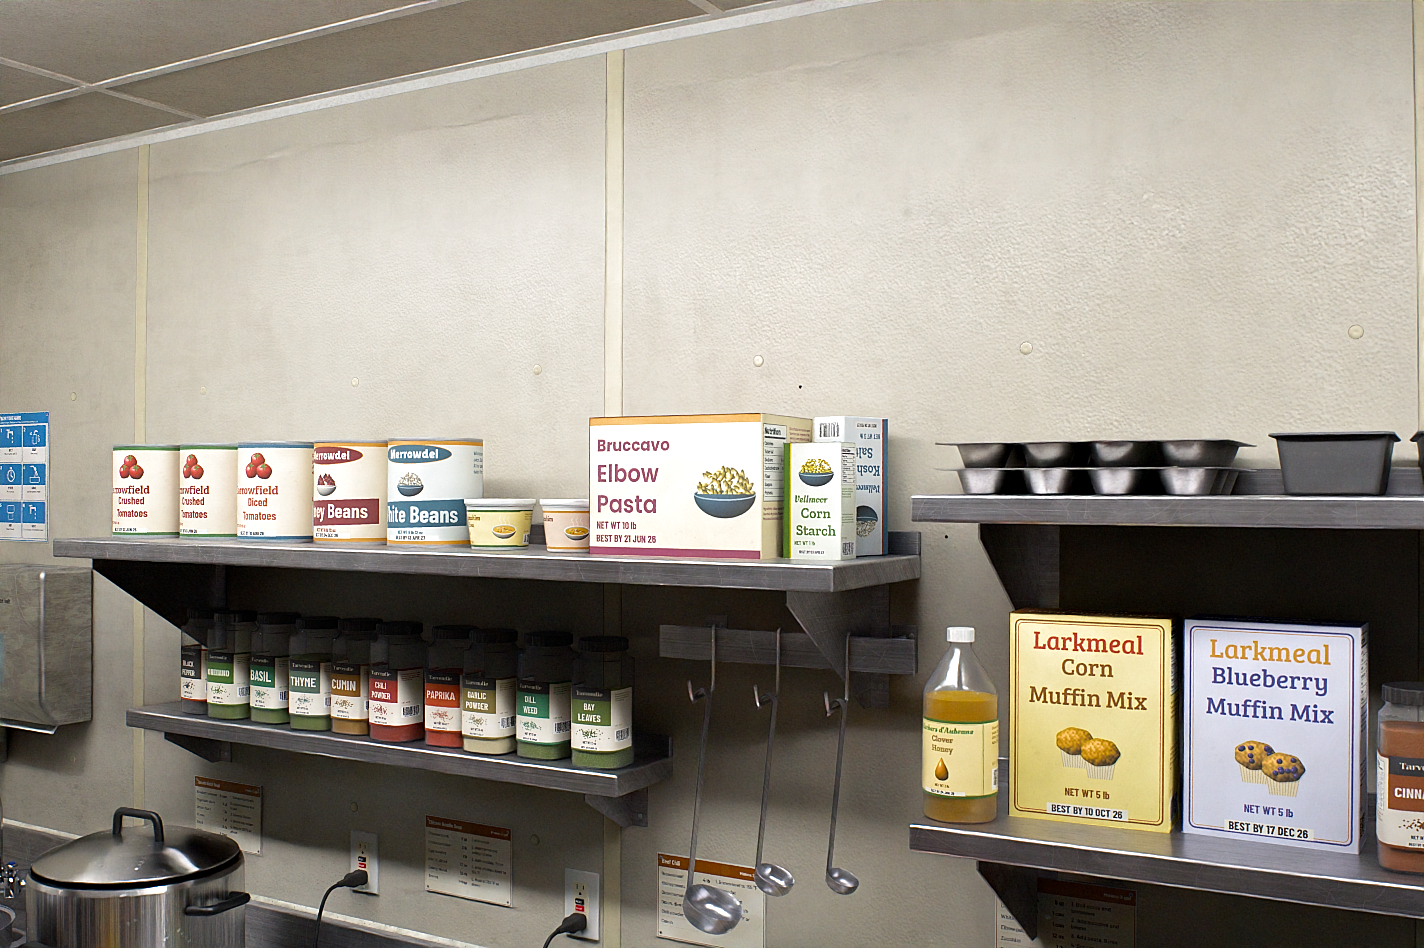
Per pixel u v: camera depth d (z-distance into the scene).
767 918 2.072
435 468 2.124
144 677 2.809
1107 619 1.629
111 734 2.863
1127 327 1.811
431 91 2.430
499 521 2.045
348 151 2.531
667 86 2.179
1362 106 1.667
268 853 2.619
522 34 2.216
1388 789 1.417
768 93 2.087
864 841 1.993
